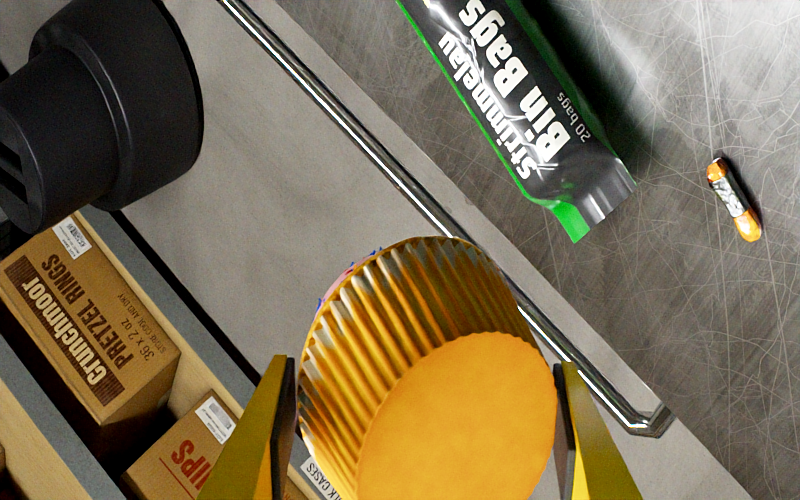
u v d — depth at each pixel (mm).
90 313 2508
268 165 2223
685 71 499
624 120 533
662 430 625
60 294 2502
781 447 549
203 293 2591
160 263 2667
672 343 570
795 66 460
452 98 602
